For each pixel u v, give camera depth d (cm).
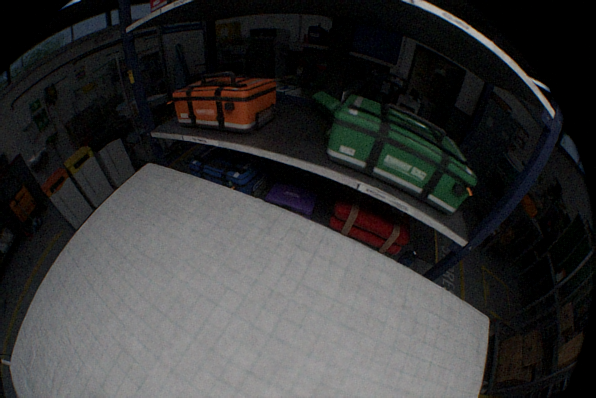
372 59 54.0
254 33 220.0
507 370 59.1
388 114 46.3
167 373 37.5
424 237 163.7
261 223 59.8
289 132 70.0
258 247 55.5
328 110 67.9
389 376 37.7
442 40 16.6
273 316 45.9
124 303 45.3
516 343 62.4
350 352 41.4
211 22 54.0
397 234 76.4
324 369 39.6
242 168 89.4
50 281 45.8
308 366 40.0
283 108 86.3
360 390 36.6
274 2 28.7
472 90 139.5
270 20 212.6
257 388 37.3
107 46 126.3
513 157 95.3
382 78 244.3
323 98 69.5
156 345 40.7
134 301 45.9
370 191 55.4
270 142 64.9
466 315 44.2
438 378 35.4
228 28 231.1
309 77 112.3
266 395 36.6
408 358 39.6
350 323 45.1
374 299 48.2
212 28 58.3
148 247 54.7
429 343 41.1
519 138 116.2
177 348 40.8
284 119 77.5
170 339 41.8
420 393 34.1
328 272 52.1
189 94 57.7
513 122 96.7
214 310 46.1
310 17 184.7
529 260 134.9
